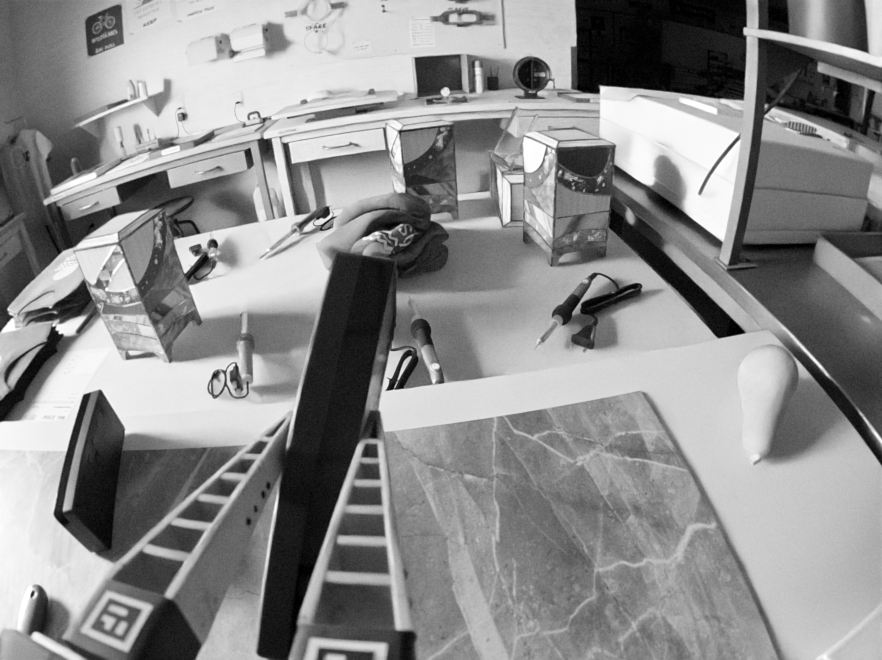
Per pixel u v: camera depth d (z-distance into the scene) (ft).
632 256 2.638
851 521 0.788
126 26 6.353
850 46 0.920
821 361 1.335
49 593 0.766
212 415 1.393
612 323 2.092
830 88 19.868
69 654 0.171
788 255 2.056
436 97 7.569
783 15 17.772
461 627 0.811
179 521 0.329
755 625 0.666
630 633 0.742
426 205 2.632
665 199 2.747
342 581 0.279
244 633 0.790
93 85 6.901
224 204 9.205
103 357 2.160
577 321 2.126
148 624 0.210
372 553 0.322
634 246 3.497
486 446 1.227
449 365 1.937
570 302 2.120
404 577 0.284
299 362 2.022
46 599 0.728
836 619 0.586
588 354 1.922
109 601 0.218
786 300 1.693
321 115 6.410
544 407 1.339
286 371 1.975
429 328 2.054
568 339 2.019
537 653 0.742
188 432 1.329
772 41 1.254
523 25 7.737
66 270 2.914
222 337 2.233
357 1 7.106
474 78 7.784
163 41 6.810
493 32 7.765
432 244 2.586
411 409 1.376
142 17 6.346
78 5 5.627
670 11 24.703
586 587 0.854
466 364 1.934
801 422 1.125
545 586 0.872
